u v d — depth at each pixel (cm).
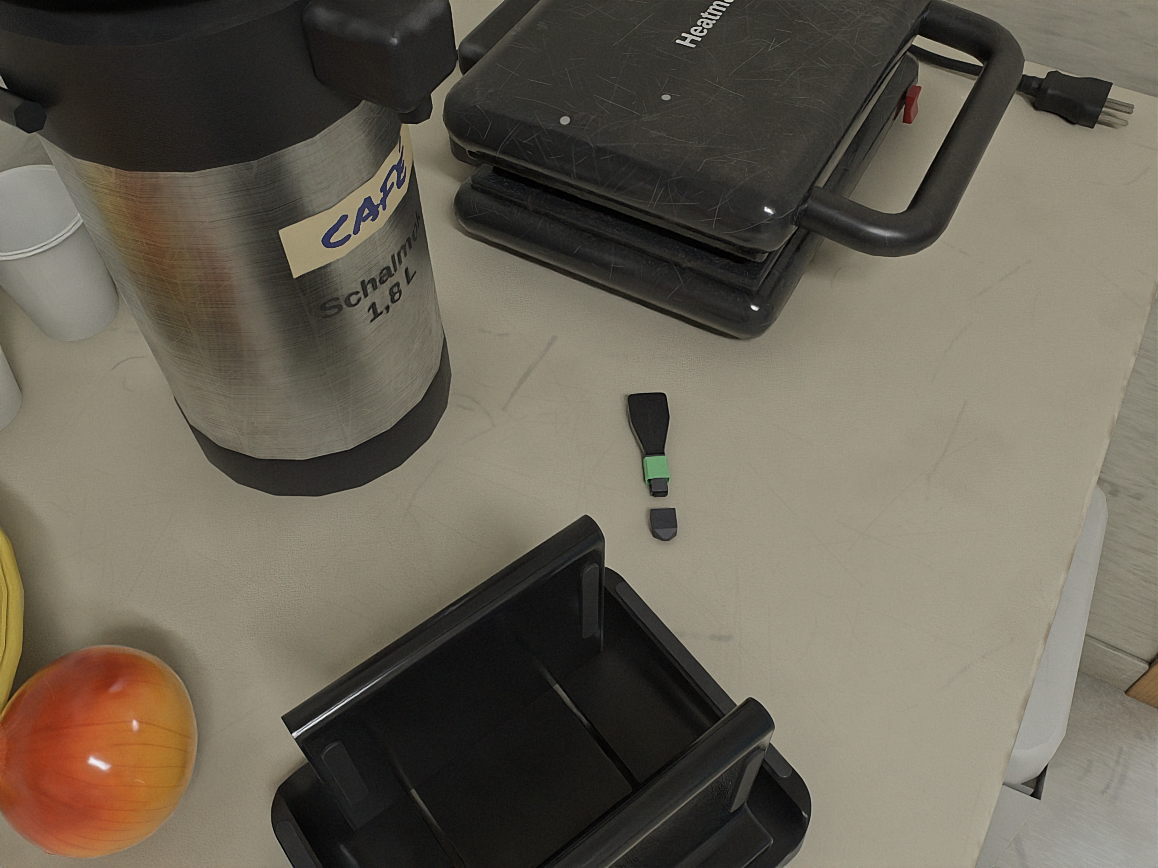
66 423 55.5
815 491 52.4
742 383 56.6
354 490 52.7
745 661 47.0
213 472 53.5
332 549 50.7
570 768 42.8
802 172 50.7
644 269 56.5
